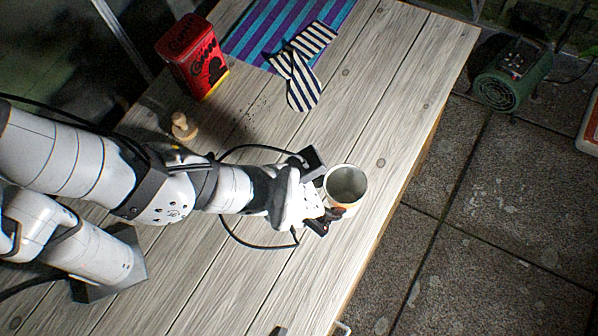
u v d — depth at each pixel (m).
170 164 0.508
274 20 1.187
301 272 0.889
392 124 1.020
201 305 0.877
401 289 1.667
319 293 0.868
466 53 1.090
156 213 0.488
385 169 0.972
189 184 0.508
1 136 0.364
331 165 0.988
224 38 1.179
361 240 0.907
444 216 1.786
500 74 1.736
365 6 1.186
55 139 0.398
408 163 0.974
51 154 0.393
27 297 0.915
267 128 1.045
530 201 1.773
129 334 0.865
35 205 0.637
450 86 1.052
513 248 1.697
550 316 1.581
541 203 1.765
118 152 0.452
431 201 1.808
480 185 1.820
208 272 0.905
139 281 0.898
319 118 1.044
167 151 0.525
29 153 0.381
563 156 1.845
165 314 0.876
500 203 1.779
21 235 0.625
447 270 1.683
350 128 1.025
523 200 1.777
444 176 1.851
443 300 1.636
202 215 0.962
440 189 1.828
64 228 0.715
